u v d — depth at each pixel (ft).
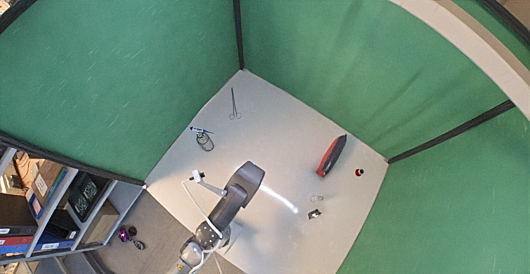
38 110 0.894
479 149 1.142
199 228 1.532
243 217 2.601
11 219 1.661
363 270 1.829
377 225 2.202
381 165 2.894
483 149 1.091
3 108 0.636
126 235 4.735
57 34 0.789
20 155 3.141
